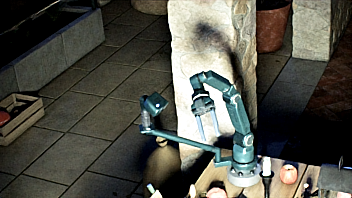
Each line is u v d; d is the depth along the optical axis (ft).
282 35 17.972
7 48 17.260
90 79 17.384
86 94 16.552
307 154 13.155
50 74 17.384
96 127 14.908
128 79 17.189
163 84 16.733
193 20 9.372
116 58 18.579
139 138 14.297
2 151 14.220
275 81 16.397
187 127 10.435
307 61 17.368
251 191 8.136
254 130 11.035
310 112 14.763
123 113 15.437
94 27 19.189
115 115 15.375
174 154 11.721
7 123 14.346
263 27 17.481
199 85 7.163
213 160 8.364
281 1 18.127
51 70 17.401
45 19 19.213
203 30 9.383
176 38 9.676
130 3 23.166
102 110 15.664
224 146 10.278
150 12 21.877
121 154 13.732
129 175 12.966
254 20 10.074
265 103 15.343
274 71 16.944
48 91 16.893
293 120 14.488
